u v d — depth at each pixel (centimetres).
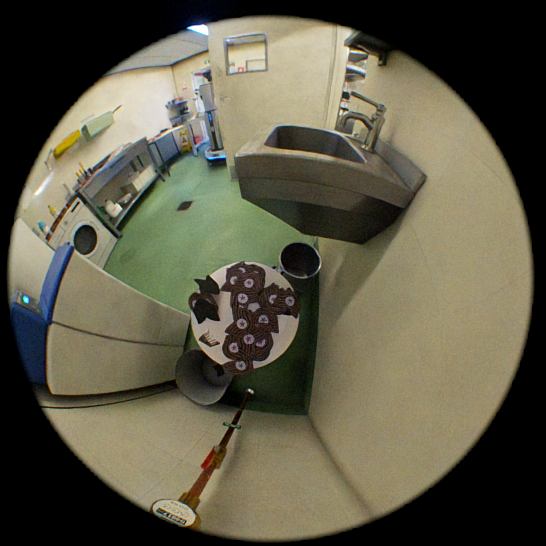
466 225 8.0
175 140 207.1
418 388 12.6
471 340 6.2
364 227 32.3
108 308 32.2
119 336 36.1
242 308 36.1
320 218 33.1
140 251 120.0
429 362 12.6
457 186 7.7
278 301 39.3
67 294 15.8
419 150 12.8
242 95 67.2
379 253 32.9
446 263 12.7
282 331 37.2
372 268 36.0
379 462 9.2
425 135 9.3
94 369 21.2
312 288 102.7
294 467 20.9
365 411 23.1
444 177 9.7
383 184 19.4
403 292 23.0
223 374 78.6
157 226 133.7
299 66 36.4
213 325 37.3
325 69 34.6
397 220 25.1
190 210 140.7
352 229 34.9
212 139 148.0
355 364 35.5
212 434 33.8
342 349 46.3
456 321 9.7
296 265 104.6
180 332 80.2
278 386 76.5
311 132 35.2
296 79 49.9
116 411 20.0
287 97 68.6
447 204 10.9
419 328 17.1
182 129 207.3
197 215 136.3
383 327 27.7
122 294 39.0
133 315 44.5
